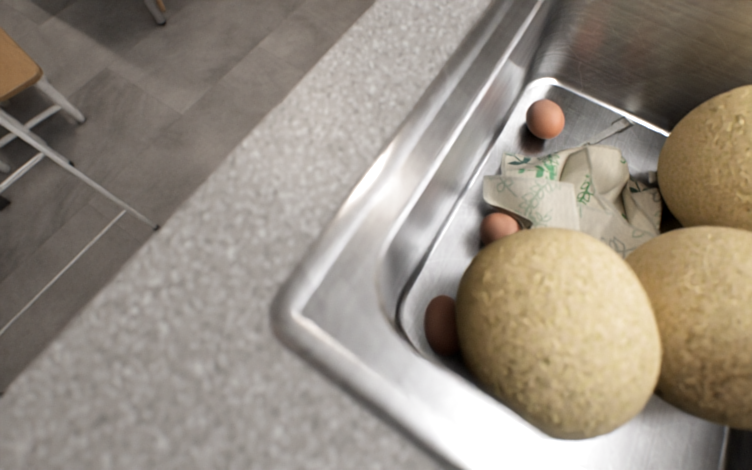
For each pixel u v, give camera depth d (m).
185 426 0.173
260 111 1.399
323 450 0.170
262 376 0.183
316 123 0.249
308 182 0.230
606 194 0.408
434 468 0.168
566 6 0.412
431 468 0.168
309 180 0.230
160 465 0.166
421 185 0.230
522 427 0.175
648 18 0.391
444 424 0.173
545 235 0.260
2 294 1.089
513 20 0.294
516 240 0.268
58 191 1.236
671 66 0.412
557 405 0.220
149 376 0.181
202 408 0.176
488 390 0.255
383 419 0.174
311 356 0.183
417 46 0.282
